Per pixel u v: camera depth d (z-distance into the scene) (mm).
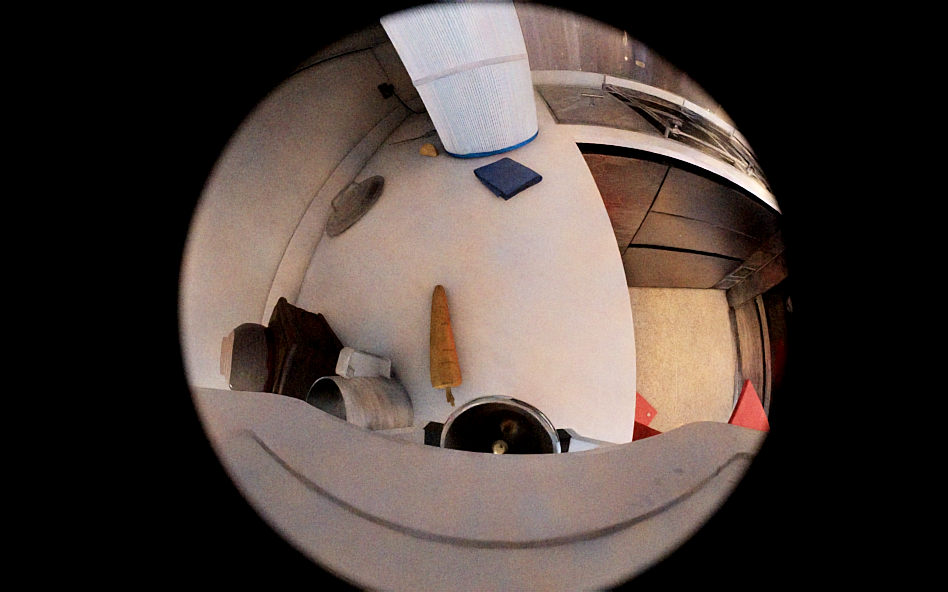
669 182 328
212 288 126
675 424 692
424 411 200
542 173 274
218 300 144
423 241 281
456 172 326
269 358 151
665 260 671
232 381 95
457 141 298
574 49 279
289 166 257
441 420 193
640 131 272
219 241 129
